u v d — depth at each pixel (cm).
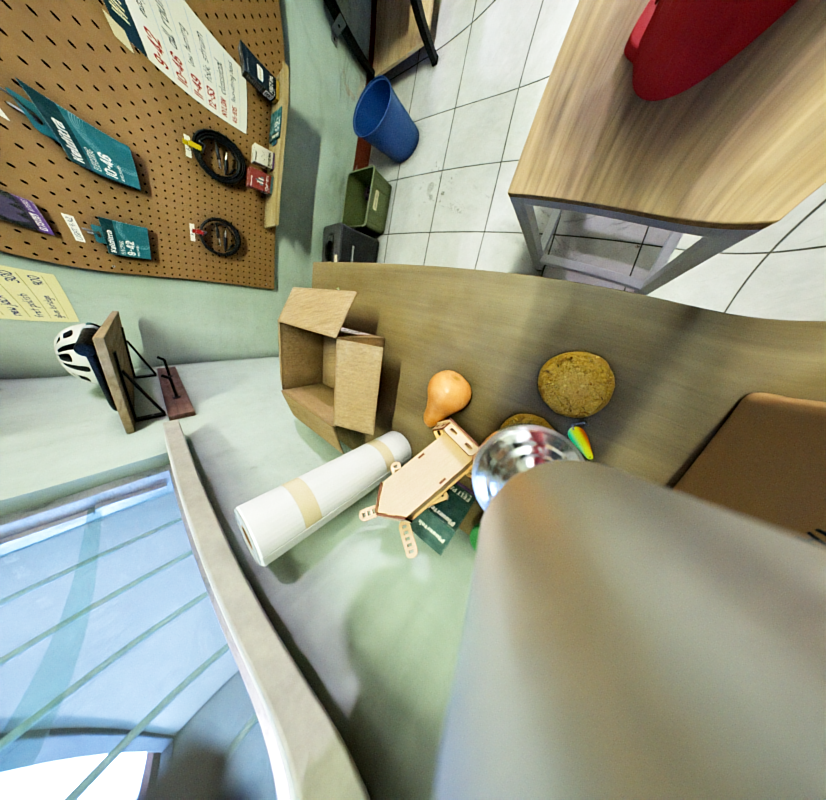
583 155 29.8
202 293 84.6
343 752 13.4
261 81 61.6
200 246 75.9
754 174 21.5
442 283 32.9
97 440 40.5
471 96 76.5
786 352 14.5
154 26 50.7
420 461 29.9
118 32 48.3
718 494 15.3
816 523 10.3
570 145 30.3
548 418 28.2
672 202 25.3
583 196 31.7
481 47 69.7
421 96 88.2
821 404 12.0
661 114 24.0
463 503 34.7
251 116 68.1
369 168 99.0
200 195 68.5
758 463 13.4
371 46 87.0
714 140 22.4
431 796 15.0
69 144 46.6
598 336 23.0
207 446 48.4
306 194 99.8
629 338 21.2
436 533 31.8
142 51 50.2
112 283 61.0
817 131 19.9
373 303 42.3
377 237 125.1
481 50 70.0
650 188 26.3
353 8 77.8
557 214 63.8
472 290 30.5
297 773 12.5
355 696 19.3
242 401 70.5
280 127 69.2
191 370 84.2
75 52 46.1
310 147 90.3
